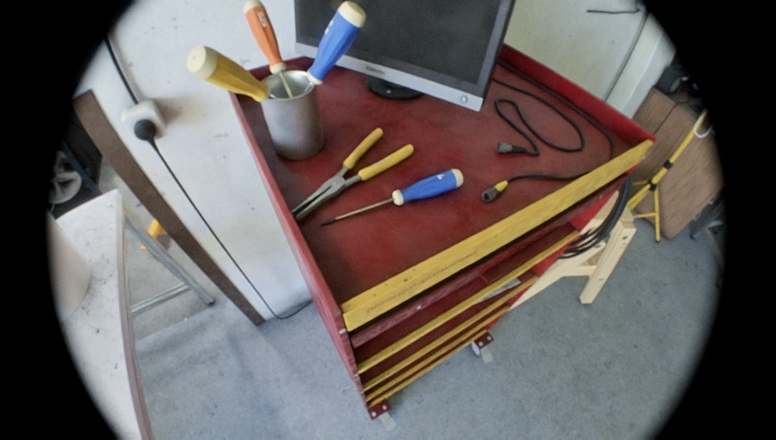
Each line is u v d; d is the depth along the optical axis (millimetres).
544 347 1368
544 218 394
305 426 1150
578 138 494
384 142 464
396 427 1162
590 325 1434
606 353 1346
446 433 1151
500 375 1292
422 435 1146
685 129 1440
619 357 1333
